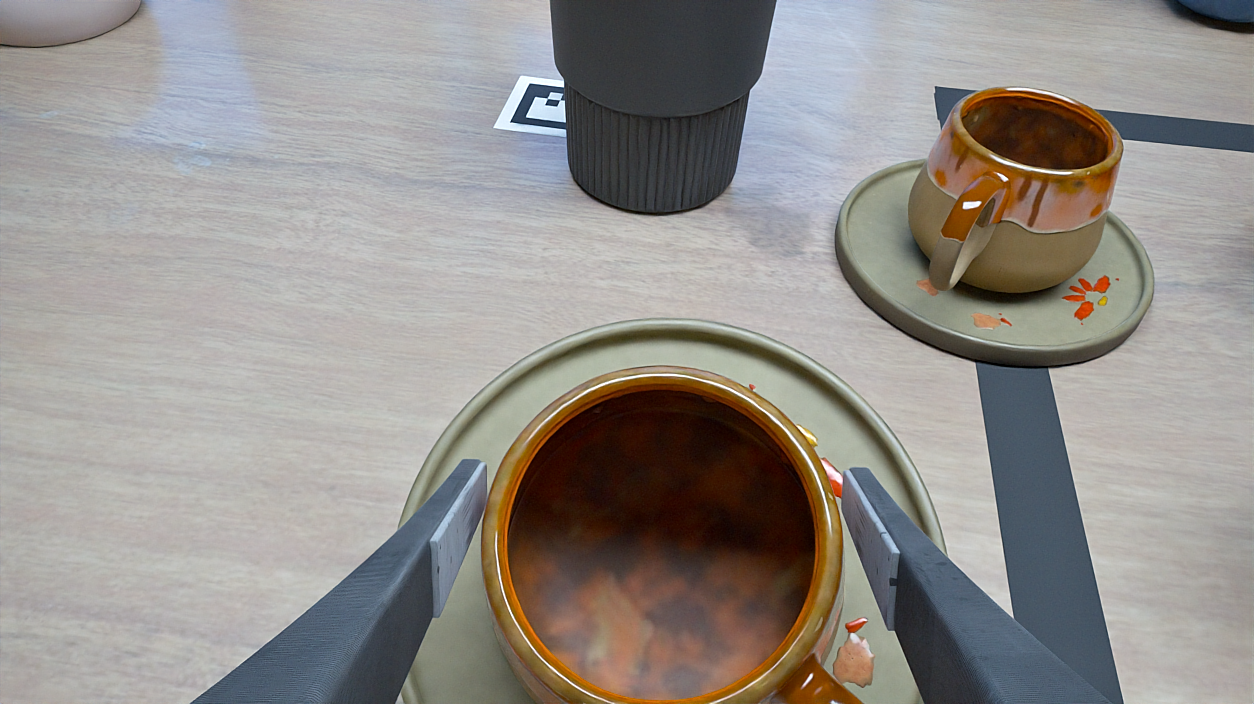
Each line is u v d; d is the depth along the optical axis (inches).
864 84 18.91
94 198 15.59
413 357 13.26
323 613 4.51
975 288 14.31
